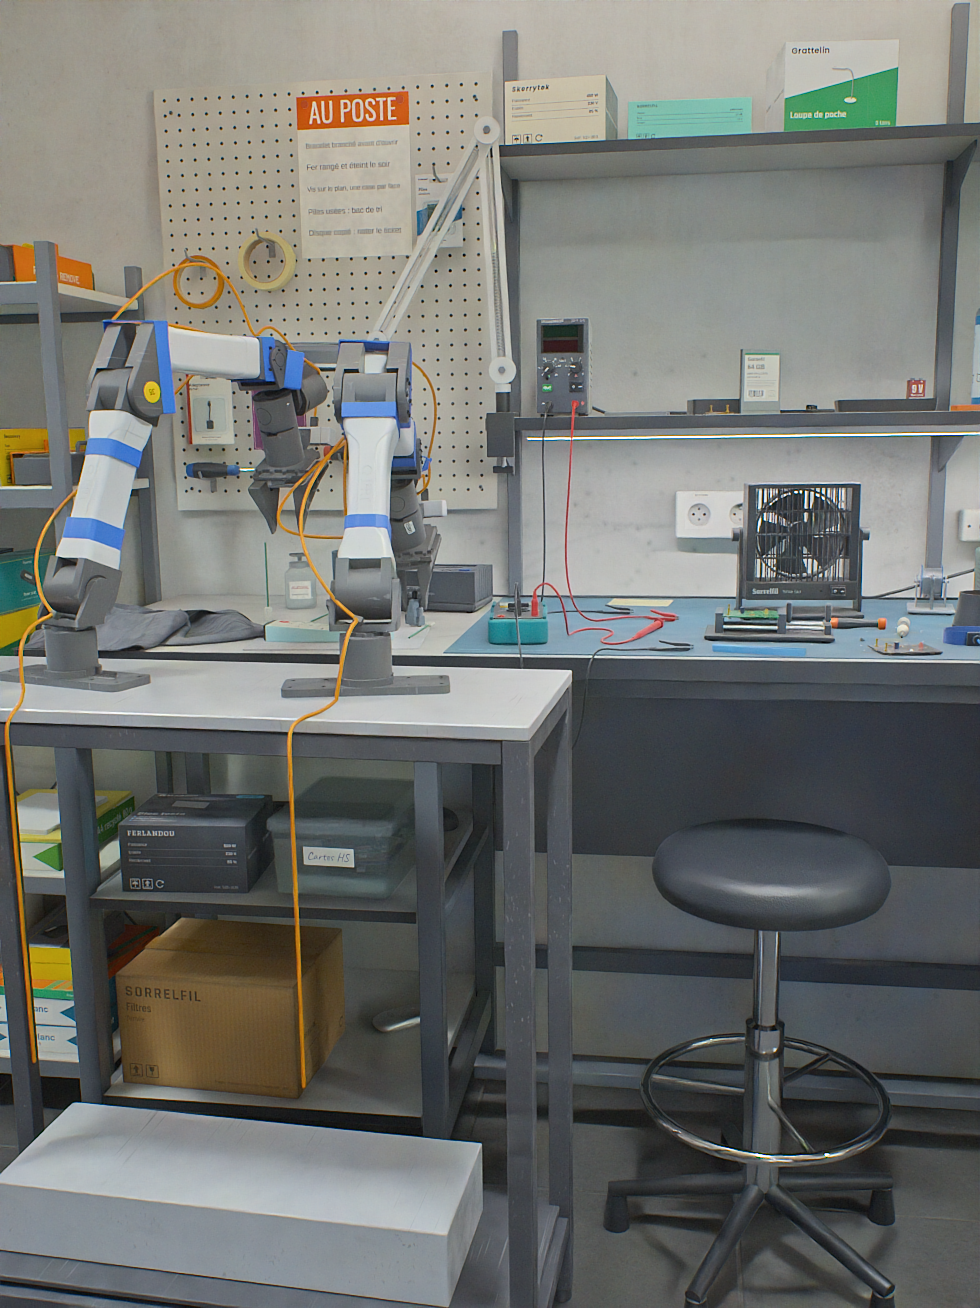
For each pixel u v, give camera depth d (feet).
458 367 7.396
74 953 6.490
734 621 6.104
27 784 8.374
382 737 4.500
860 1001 7.789
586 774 7.675
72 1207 5.356
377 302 7.398
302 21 7.240
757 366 6.543
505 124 6.601
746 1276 5.990
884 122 6.322
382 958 8.217
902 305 7.034
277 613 7.056
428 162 7.213
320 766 8.042
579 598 7.455
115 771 8.261
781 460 7.281
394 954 8.199
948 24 6.748
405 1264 5.079
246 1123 5.839
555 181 7.191
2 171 7.658
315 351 6.439
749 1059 5.961
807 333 7.135
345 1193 5.294
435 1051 6.285
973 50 6.753
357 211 7.319
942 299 6.906
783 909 5.319
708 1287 5.593
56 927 7.727
